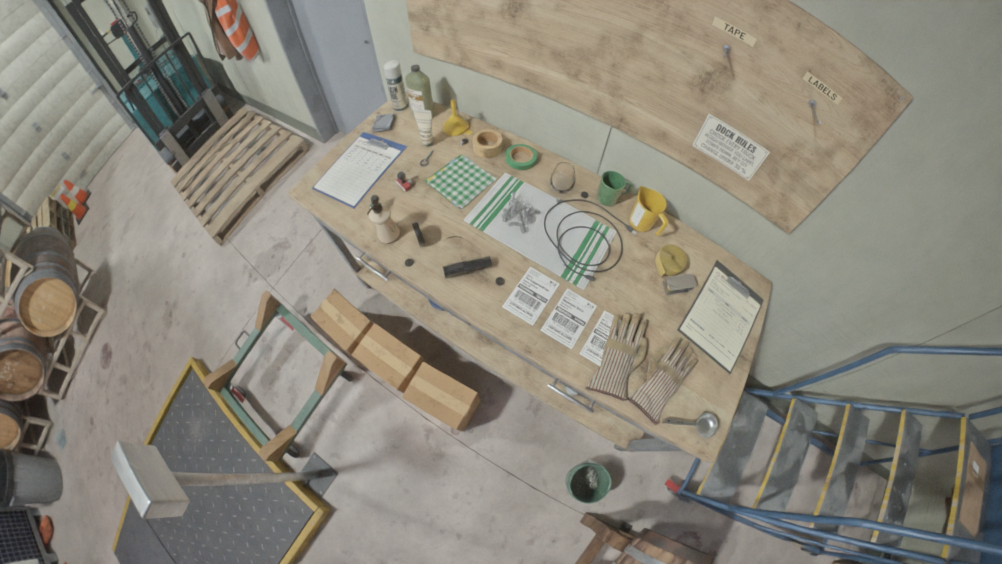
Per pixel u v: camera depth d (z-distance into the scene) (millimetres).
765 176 847
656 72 821
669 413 923
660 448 1169
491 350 1680
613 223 1175
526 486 1614
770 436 1687
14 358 897
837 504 878
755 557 1363
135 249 2100
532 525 1527
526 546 1478
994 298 403
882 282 762
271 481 1122
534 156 1255
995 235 341
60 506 998
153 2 1222
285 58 1764
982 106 240
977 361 531
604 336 1014
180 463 1403
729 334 1017
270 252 2109
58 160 1905
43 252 1141
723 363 978
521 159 1278
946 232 478
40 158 1635
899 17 287
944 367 679
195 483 694
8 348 830
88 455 1288
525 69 1062
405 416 1741
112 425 1452
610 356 969
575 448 1698
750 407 1528
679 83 806
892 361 899
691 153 965
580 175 1256
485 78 1207
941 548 661
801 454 1196
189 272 2027
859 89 468
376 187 1214
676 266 1072
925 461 1013
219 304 1939
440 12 1007
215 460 1457
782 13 477
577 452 1690
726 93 740
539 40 937
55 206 1931
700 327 1026
